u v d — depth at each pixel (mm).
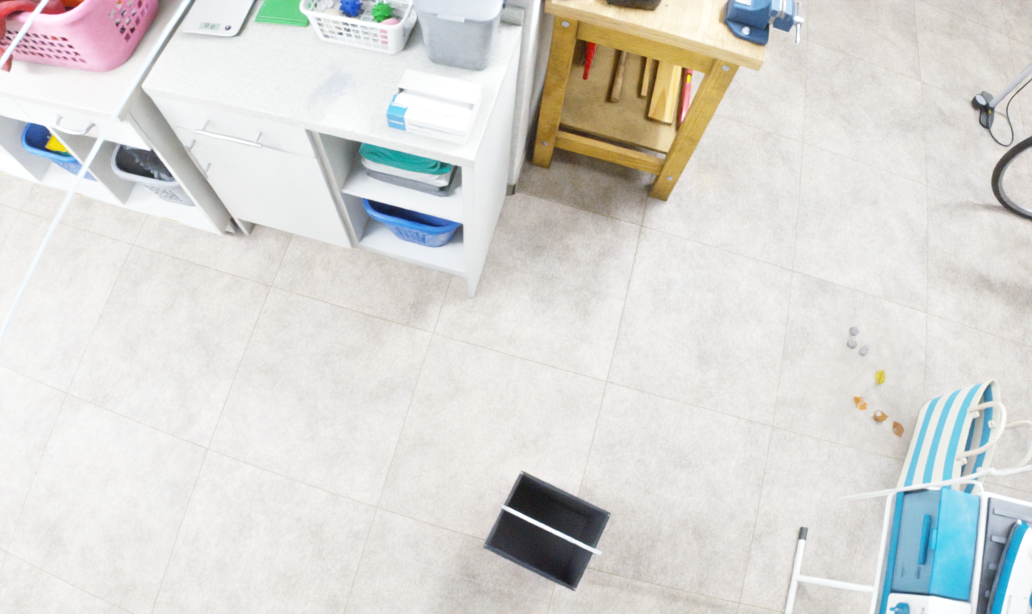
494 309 2303
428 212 1853
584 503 1795
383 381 2206
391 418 2164
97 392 2158
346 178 1880
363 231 2210
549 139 2318
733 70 1731
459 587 1983
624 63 2405
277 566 1986
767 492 2100
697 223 2441
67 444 2090
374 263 2352
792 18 1556
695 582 1997
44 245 351
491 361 2240
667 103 2345
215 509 2040
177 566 1969
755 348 2276
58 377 2171
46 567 1939
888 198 2514
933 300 2360
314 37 1577
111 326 2244
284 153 1682
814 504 2086
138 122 1619
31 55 1520
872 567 2009
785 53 2761
